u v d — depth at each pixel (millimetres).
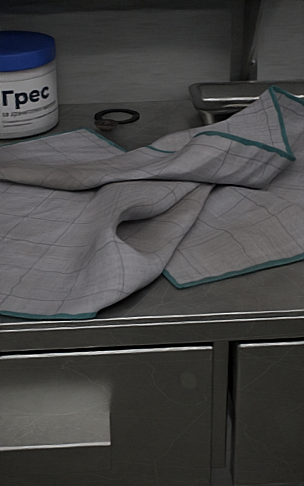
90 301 620
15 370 632
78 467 630
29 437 629
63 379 638
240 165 769
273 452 679
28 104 927
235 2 1024
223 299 640
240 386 651
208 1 1025
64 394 644
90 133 948
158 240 696
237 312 624
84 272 661
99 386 643
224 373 672
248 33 1006
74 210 773
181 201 759
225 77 1066
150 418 658
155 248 686
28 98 925
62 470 630
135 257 648
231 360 755
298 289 651
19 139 938
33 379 636
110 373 638
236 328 629
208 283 661
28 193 807
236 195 758
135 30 1034
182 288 655
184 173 766
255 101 925
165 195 741
